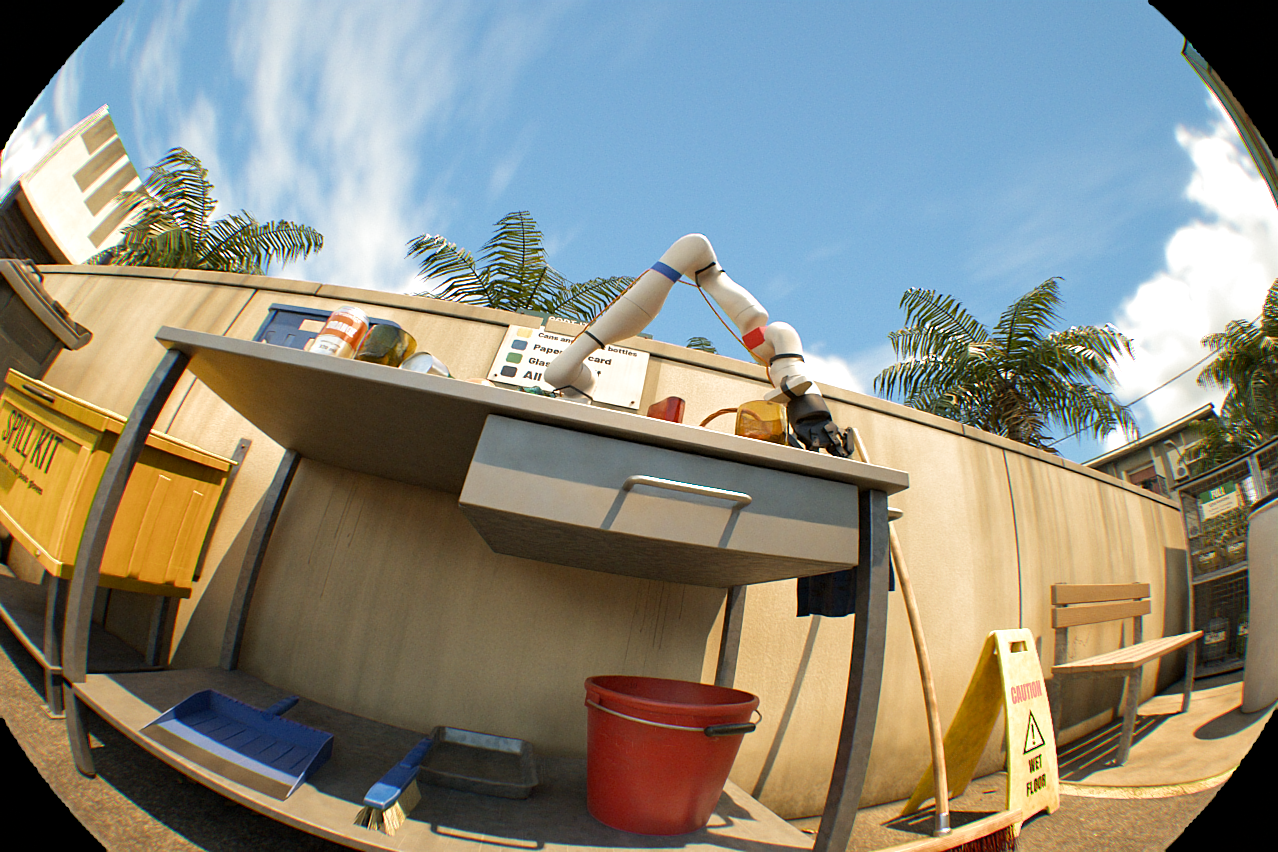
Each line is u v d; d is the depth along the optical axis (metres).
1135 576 1.437
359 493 1.001
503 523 0.566
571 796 0.580
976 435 1.516
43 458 0.386
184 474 0.707
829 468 0.590
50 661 0.254
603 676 0.722
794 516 0.567
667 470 0.561
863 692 0.483
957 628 1.140
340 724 0.642
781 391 0.756
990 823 0.439
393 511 1.002
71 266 1.008
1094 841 0.249
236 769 0.310
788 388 0.748
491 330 1.285
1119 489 1.678
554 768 0.711
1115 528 1.535
